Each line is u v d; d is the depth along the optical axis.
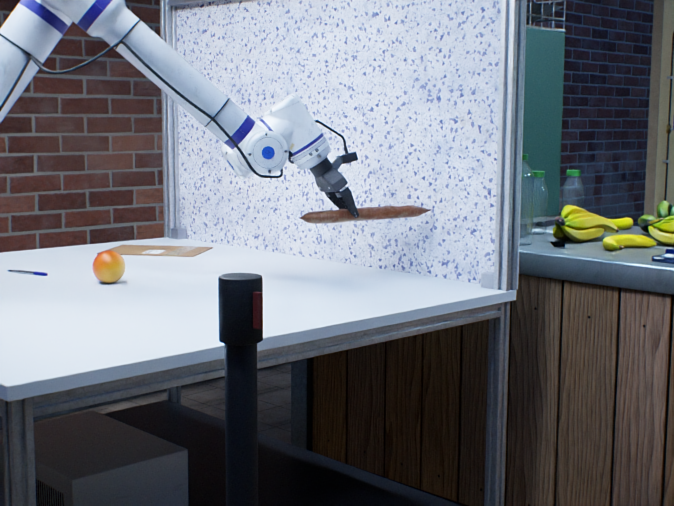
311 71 2.843
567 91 6.471
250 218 3.103
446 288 2.403
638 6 7.012
